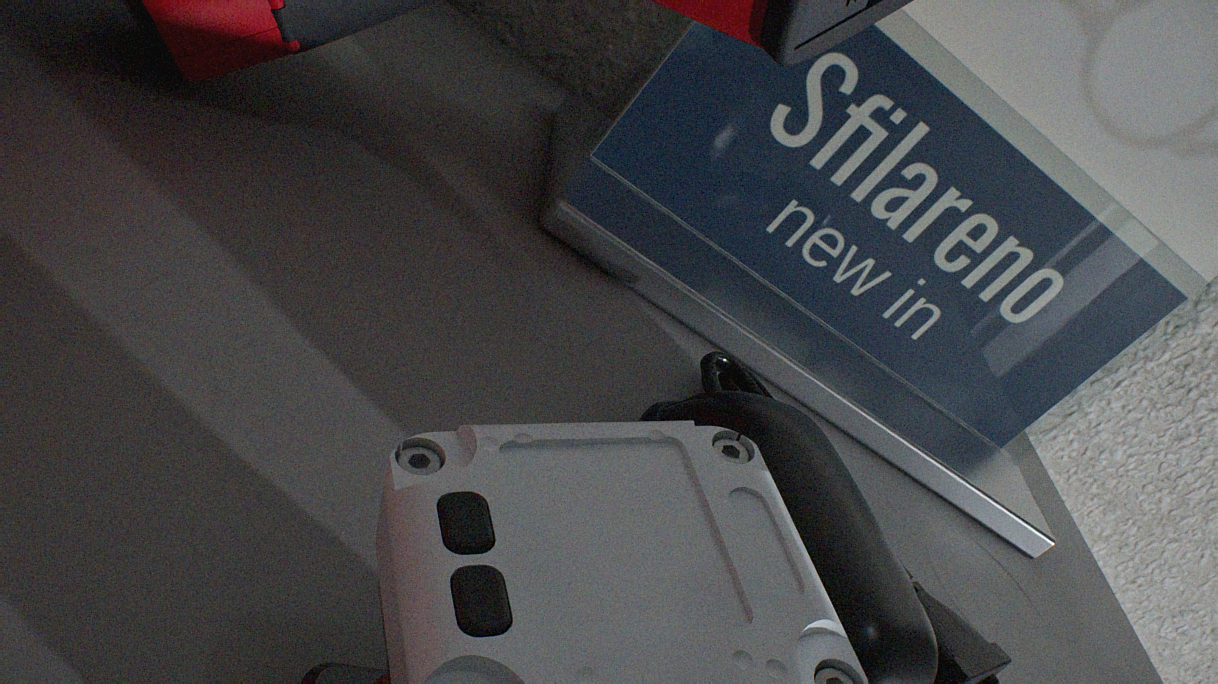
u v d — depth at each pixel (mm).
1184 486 539
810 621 115
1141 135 335
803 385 335
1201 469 532
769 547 123
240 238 208
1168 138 336
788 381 334
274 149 240
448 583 107
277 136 245
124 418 157
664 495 126
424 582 108
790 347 337
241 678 139
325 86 280
